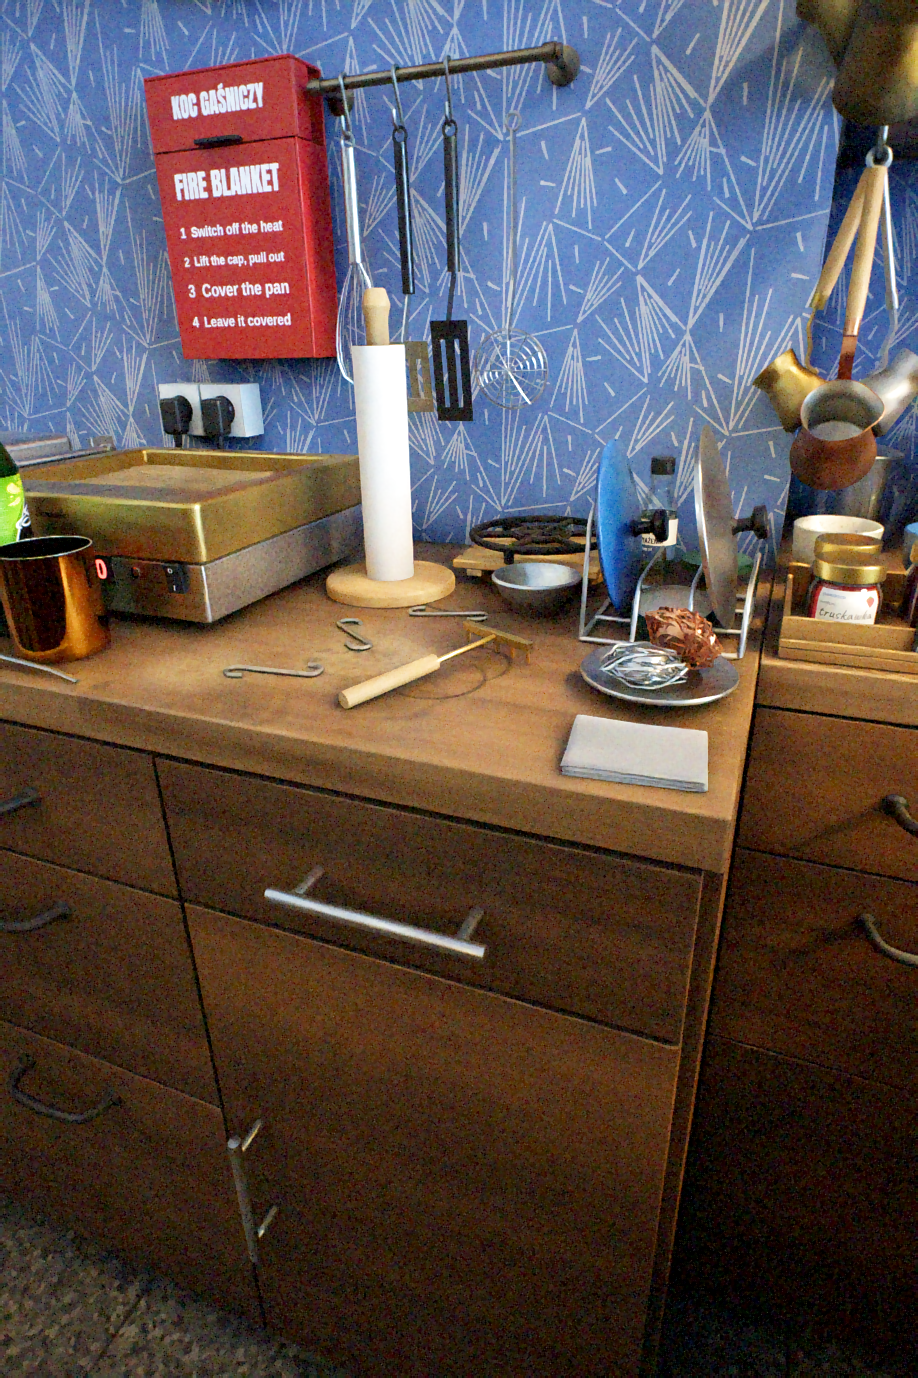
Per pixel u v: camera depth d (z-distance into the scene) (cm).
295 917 63.2
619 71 79.0
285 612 80.2
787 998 77.7
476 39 82.6
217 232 94.9
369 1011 64.1
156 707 60.2
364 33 86.5
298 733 55.7
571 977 54.4
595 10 77.8
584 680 63.1
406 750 53.1
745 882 74.6
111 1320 104.0
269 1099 74.6
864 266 70.4
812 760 67.7
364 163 91.6
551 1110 60.3
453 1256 72.8
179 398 107.0
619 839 48.4
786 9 72.4
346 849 58.1
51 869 74.0
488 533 90.1
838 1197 84.8
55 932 77.9
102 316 113.3
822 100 73.8
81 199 107.4
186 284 99.1
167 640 73.4
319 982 65.1
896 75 61.4
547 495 98.2
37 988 83.6
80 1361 99.9
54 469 91.2
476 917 54.2
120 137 101.9
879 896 70.1
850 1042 76.9
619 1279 64.8
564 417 93.8
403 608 80.6
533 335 91.7
